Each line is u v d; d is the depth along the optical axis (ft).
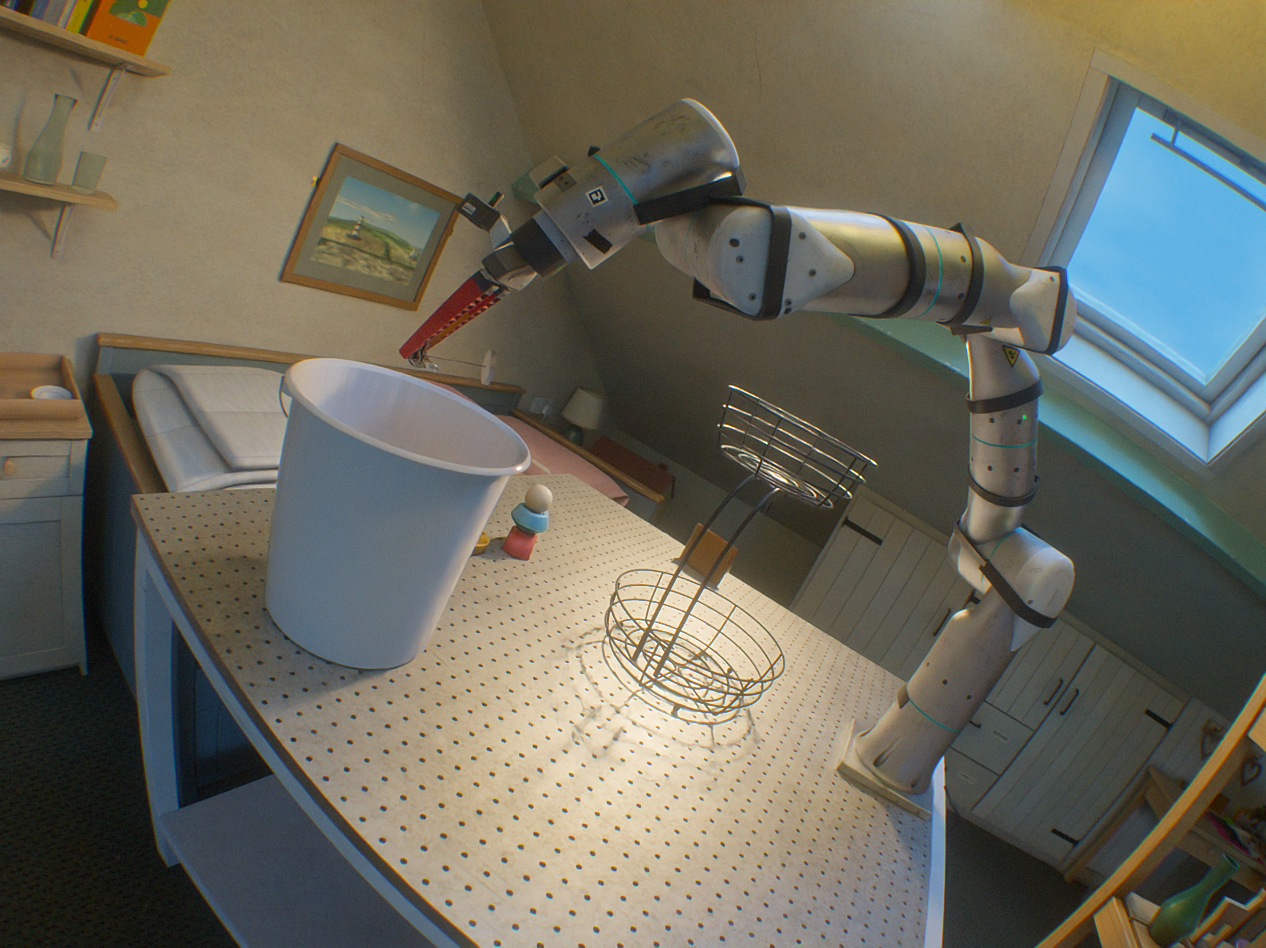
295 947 2.233
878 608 8.505
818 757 2.689
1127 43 2.026
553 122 6.293
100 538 3.738
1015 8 2.387
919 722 2.556
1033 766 7.289
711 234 1.576
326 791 1.367
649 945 1.336
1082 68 2.396
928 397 6.236
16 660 2.758
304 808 1.476
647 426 12.168
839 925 1.612
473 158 6.409
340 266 5.719
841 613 8.758
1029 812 7.248
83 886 2.060
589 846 1.643
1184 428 3.966
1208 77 1.777
